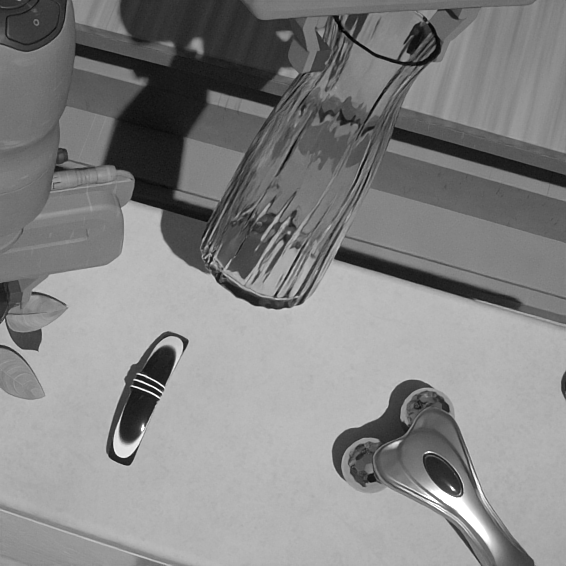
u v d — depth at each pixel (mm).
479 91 1174
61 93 790
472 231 1501
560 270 1486
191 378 1063
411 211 1508
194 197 1530
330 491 1035
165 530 1026
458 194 1464
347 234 1499
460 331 1075
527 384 1061
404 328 1076
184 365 1066
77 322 1077
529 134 1161
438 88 1175
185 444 1047
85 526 1028
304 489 1036
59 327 1076
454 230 1501
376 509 1031
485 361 1067
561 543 1022
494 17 1197
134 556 1067
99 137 1536
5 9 737
